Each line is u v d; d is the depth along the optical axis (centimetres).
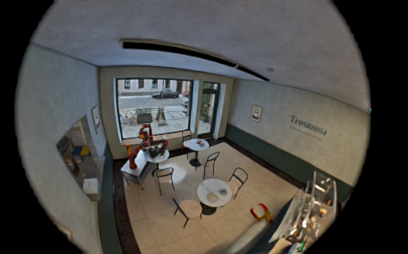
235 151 376.9
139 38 69.1
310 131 171.3
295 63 65.8
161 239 84.8
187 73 301.8
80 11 13.4
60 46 28.2
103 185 120.4
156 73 256.9
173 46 90.8
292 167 207.6
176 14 39.7
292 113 223.6
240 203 166.7
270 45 55.1
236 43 70.7
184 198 185.0
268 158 290.4
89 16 20.7
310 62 46.8
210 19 43.0
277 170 251.9
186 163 303.6
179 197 186.3
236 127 418.5
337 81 37.3
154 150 211.9
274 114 277.6
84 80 109.4
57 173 28.4
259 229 91.1
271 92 280.5
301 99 195.1
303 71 74.4
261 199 165.0
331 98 109.1
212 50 100.8
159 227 108.8
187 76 304.8
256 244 56.5
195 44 87.7
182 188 212.5
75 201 34.0
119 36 57.3
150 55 133.5
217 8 32.2
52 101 38.5
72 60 64.1
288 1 12.0
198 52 106.3
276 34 38.3
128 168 184.0
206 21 45.7
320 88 99.8
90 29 32.5
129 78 249.3
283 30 31.3
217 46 86.3
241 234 91.8
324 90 96.1
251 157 336.6
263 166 282.8
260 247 40.5
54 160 30.5
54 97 41.4
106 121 218.4
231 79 403.5
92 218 41.9
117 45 75.7
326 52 21.7
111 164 212.3
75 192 42.1
